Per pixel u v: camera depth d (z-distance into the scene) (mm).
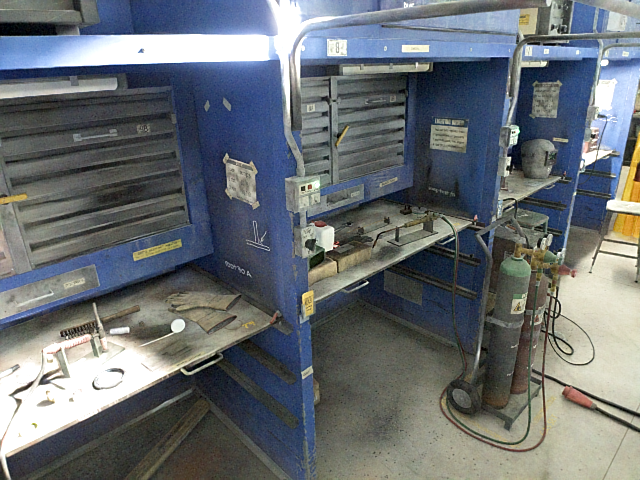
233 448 2190
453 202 2625
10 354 1468
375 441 2205
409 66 1949
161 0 1642
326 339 3055
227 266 1849
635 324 3070
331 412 2404
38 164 1362
